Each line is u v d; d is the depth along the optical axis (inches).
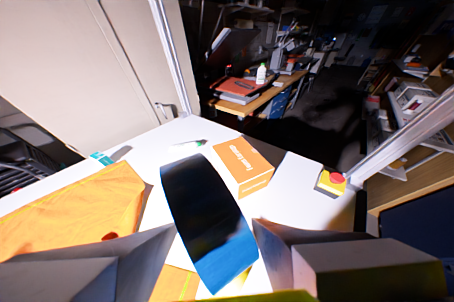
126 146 24.94
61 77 18.34
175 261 12.38
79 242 13.44
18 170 21.38
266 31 81.44
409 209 35.25
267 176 15.78
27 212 15.68
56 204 16.44
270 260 2.41
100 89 22.04
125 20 20.73
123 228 14.22
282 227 2.66
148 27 23.33
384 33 203.54
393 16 201.72
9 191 21.60
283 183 18.79
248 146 18.04
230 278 3.14
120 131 27.23
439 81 48.28
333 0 135.46
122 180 19.14
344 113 106.75
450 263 24.32
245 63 79.40
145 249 2.06
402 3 191.24
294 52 136.12
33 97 17.26
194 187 3.26
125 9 20.20
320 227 14.55
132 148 24.51
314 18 136.54
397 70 92.02
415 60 64.24
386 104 79.94
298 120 98.41
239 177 14.20
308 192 17.73
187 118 32.99
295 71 86.26
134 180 19.14
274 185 18.55
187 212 2.89
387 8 200.40
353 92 143.79
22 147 23.02
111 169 20.67
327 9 141.28
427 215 30.64
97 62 20.40
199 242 2.73
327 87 156.78
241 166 15.36
